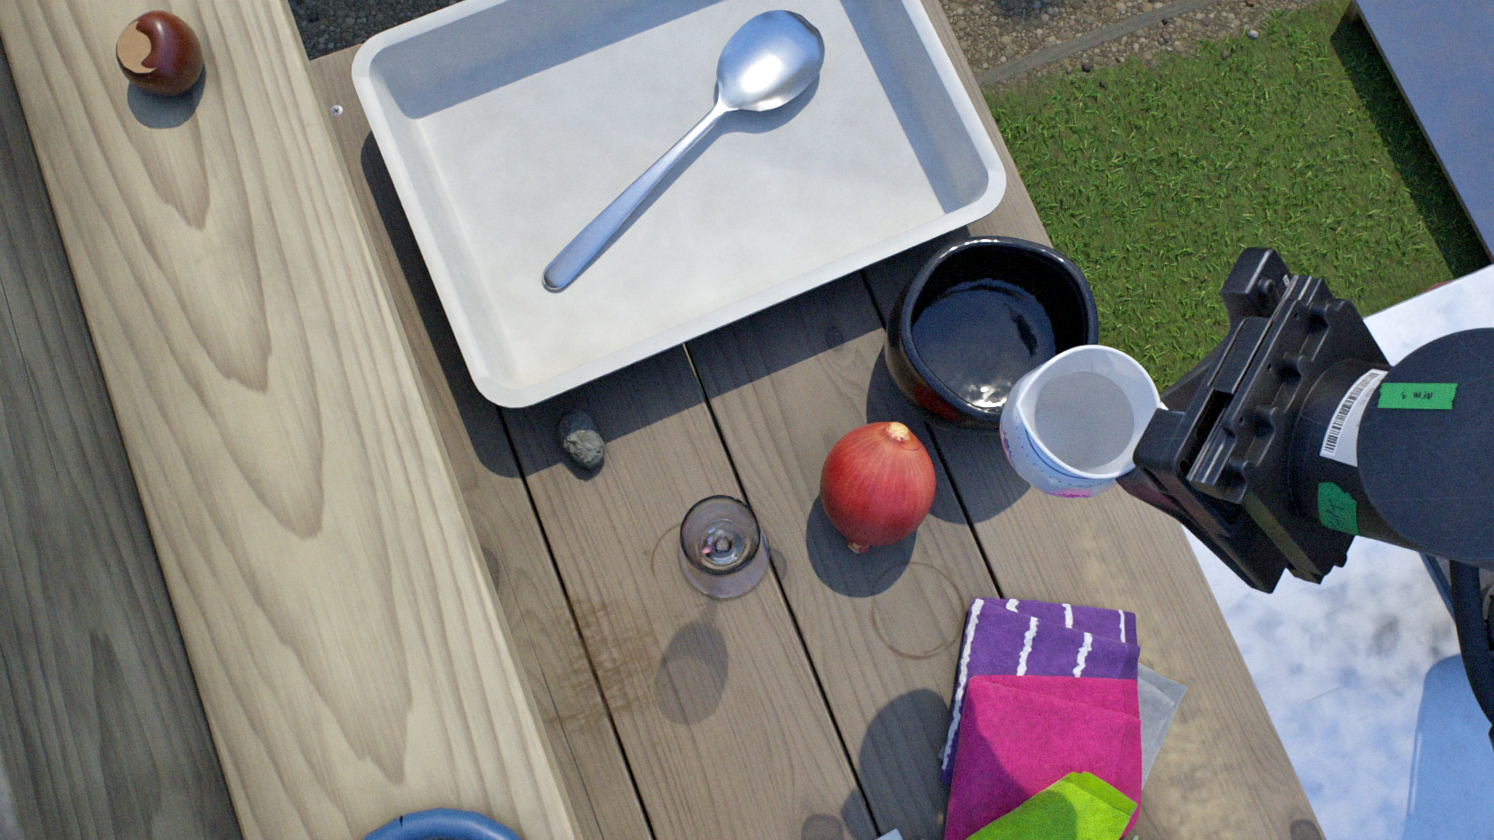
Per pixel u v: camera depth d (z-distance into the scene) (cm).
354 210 51.0
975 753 72.2
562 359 79.1
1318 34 167.4
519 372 78.8
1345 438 37.7
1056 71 165.9
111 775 39.1
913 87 81.7
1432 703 79.7
